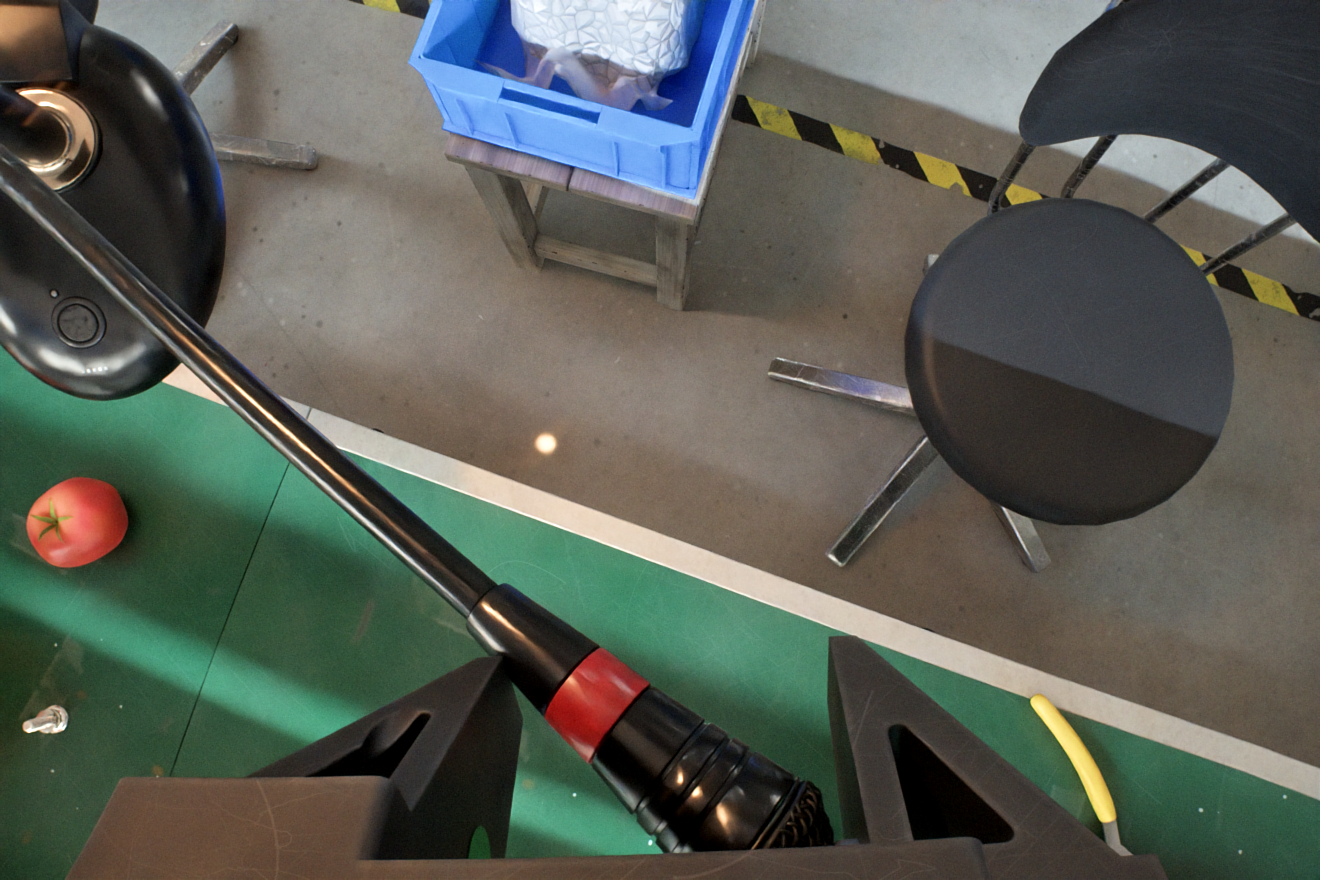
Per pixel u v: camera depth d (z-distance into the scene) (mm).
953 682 571
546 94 832
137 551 596
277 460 603
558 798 567
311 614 588
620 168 954
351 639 585
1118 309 857
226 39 1434
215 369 154
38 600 594
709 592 583
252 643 586
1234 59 638
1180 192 859
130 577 594
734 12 839
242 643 586
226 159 1384
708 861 75
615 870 75
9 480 606
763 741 569
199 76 1403
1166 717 562
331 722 578
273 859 79
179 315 161
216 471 603
